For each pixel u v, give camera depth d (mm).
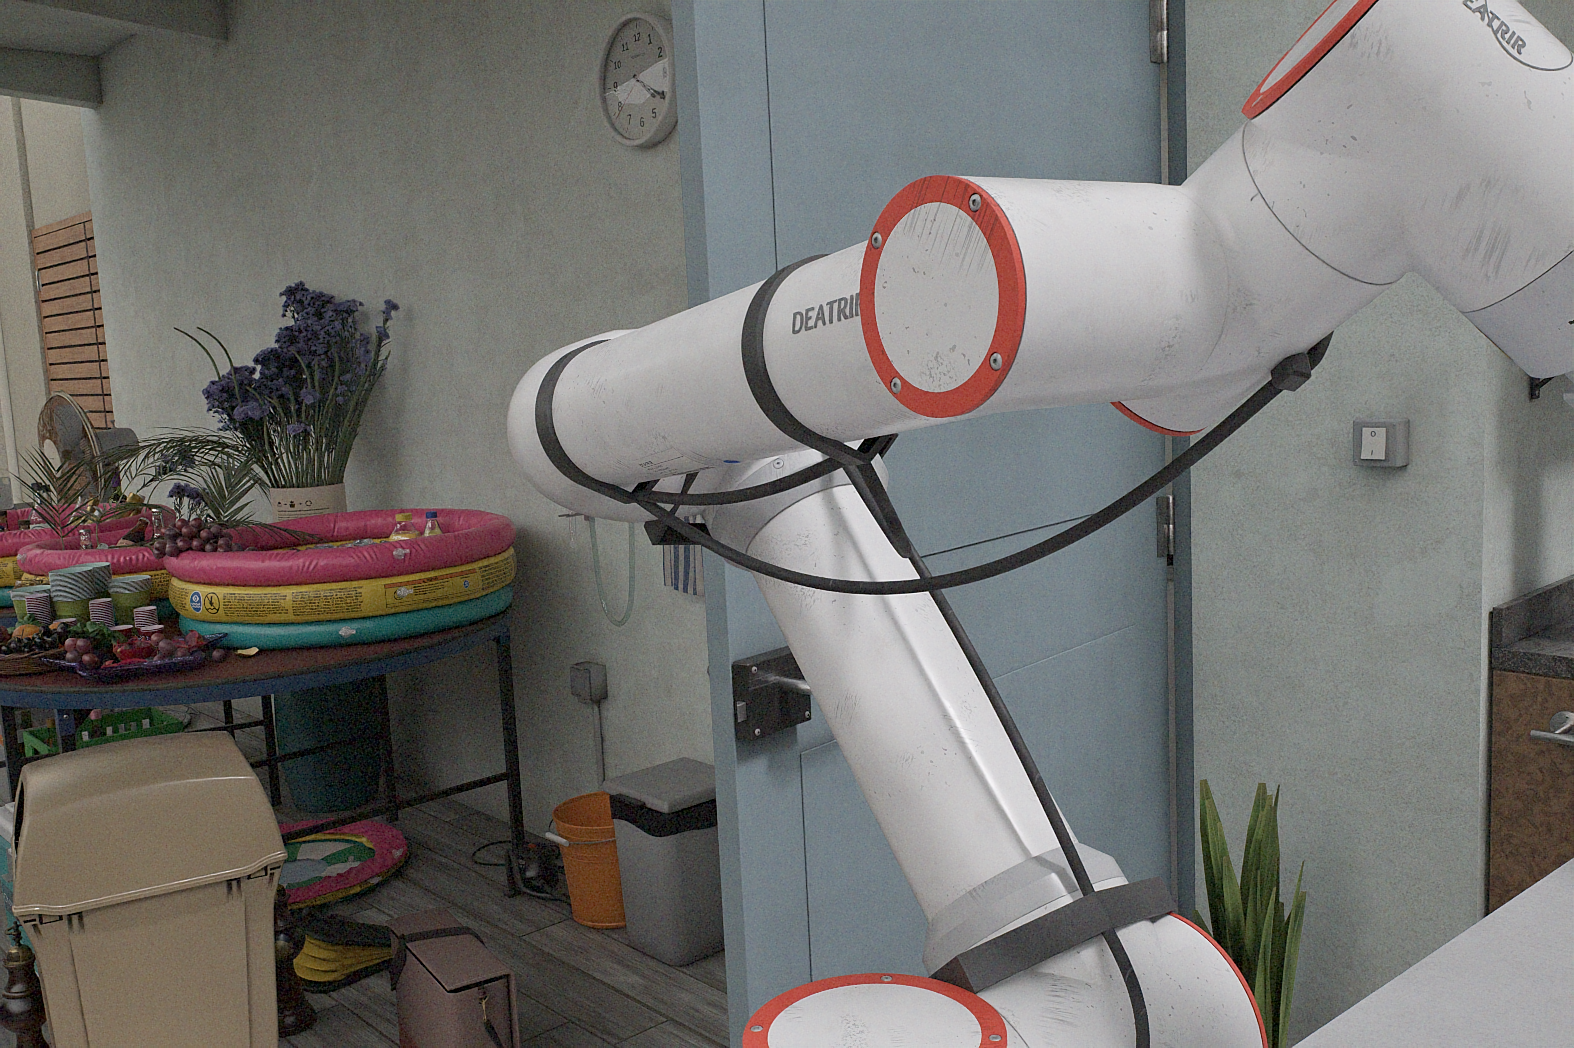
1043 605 2071
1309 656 2203
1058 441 2075
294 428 4114
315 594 3149
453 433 4121
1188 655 2372
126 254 6027
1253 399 529
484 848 3957
